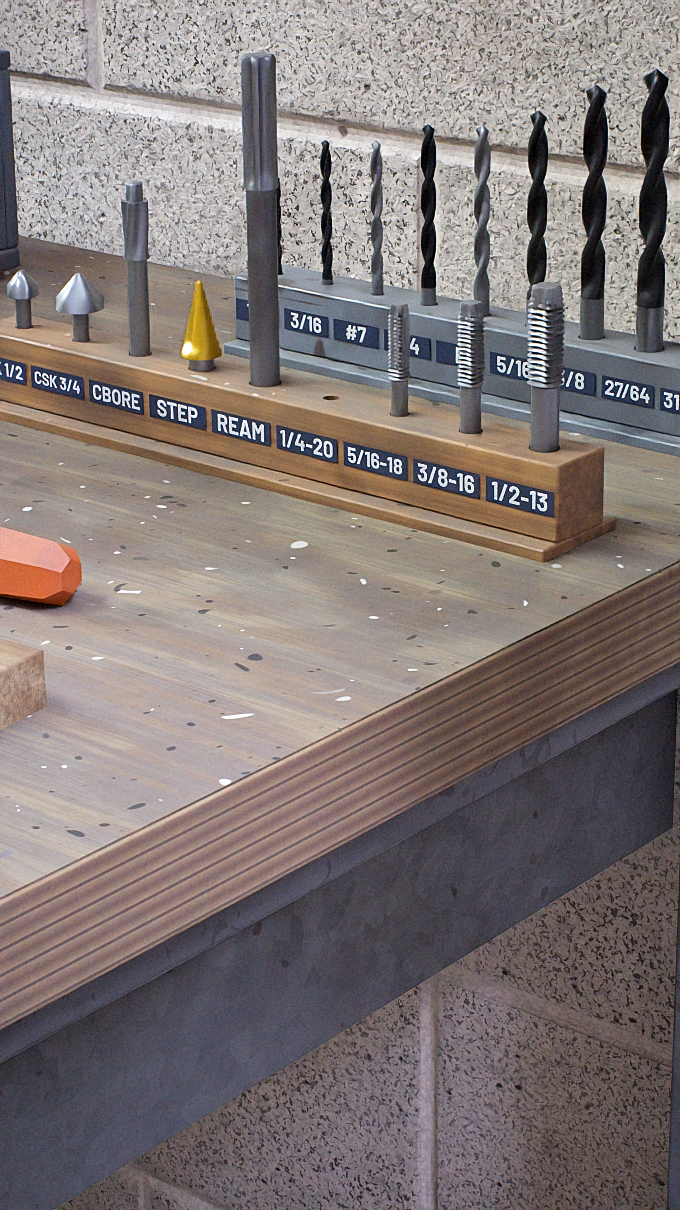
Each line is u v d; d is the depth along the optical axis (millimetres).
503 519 972
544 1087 1355
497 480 969
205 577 947
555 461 955
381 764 846
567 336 1100
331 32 1250
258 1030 957
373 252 1272
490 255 1230
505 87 1197
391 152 1249
